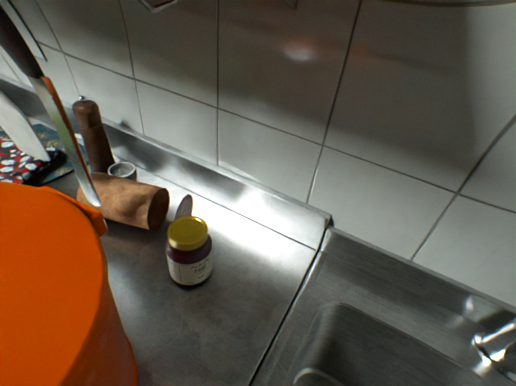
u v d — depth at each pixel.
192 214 0.613
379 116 0.400
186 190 0.669
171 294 0.473
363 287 0.521
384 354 0.510
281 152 0.510
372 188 0.465
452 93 0.345
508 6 0.299
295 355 0.420
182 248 0.429
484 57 0.318
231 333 0.436
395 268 0.511
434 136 0.380
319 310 0.485
